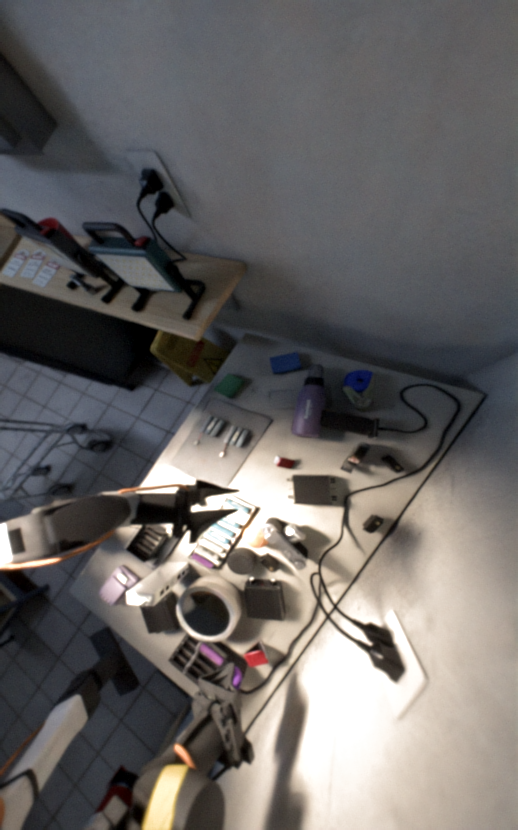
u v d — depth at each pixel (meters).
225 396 0.677
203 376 1.220
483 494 0.351
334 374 0.606
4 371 2.128
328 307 0.623
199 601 0.550
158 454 1.577
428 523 0.425
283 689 0.514
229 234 0.503
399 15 0.195
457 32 0.192
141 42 0.268
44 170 0.526
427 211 0.323
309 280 0.549
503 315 0.441
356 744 0.284
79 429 1.747
